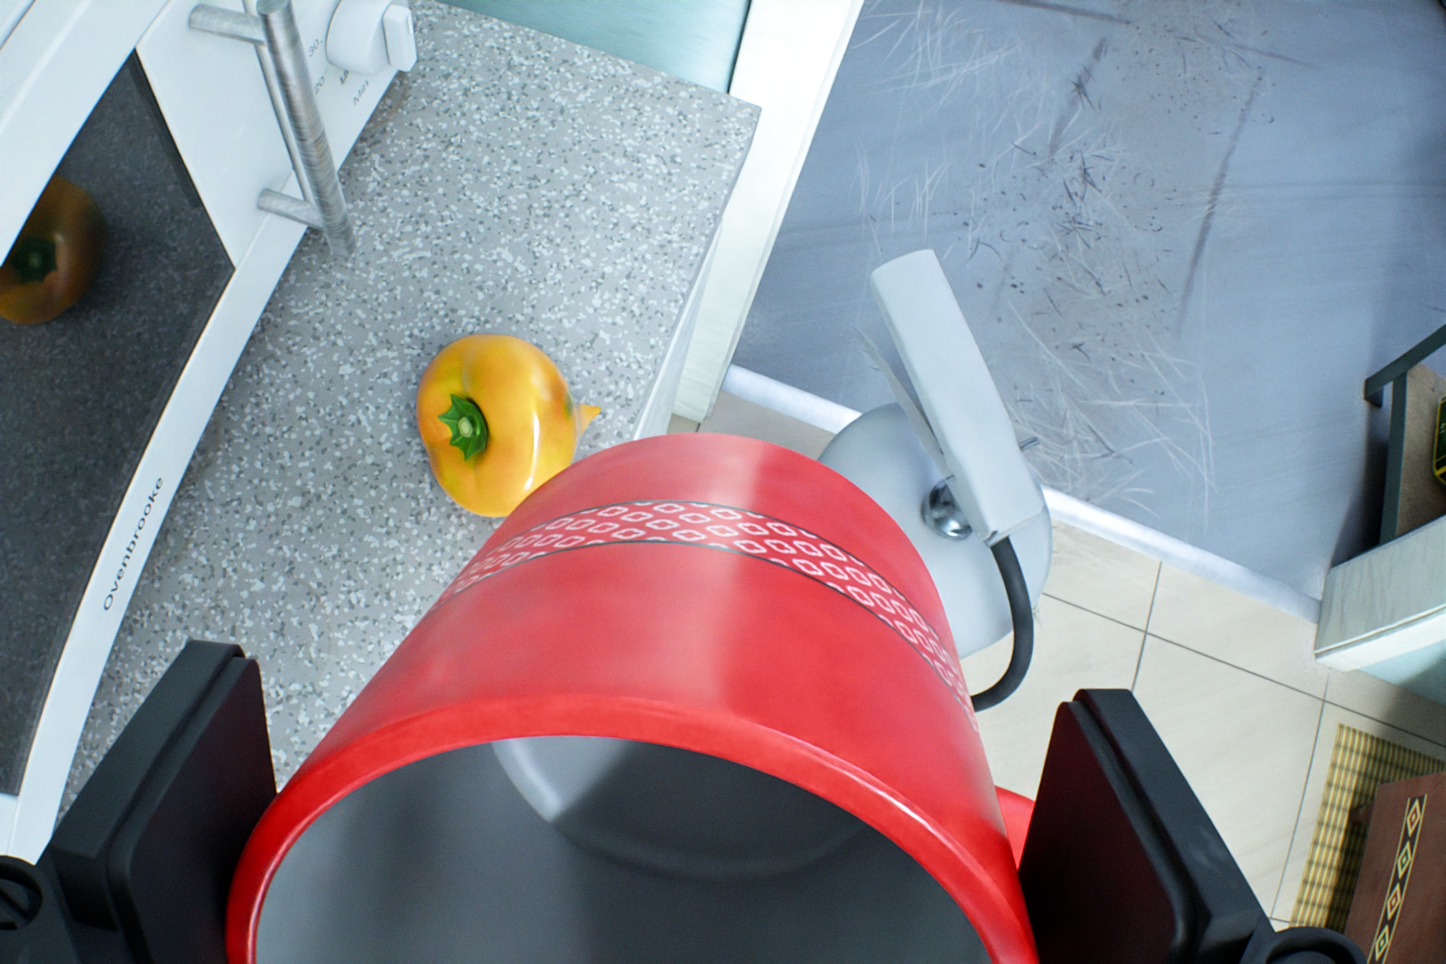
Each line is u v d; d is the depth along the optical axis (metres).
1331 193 1.804
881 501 0.849
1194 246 1.712
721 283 1.146
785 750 0.088
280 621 0.485
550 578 0.116
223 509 0.496
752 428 1.519
